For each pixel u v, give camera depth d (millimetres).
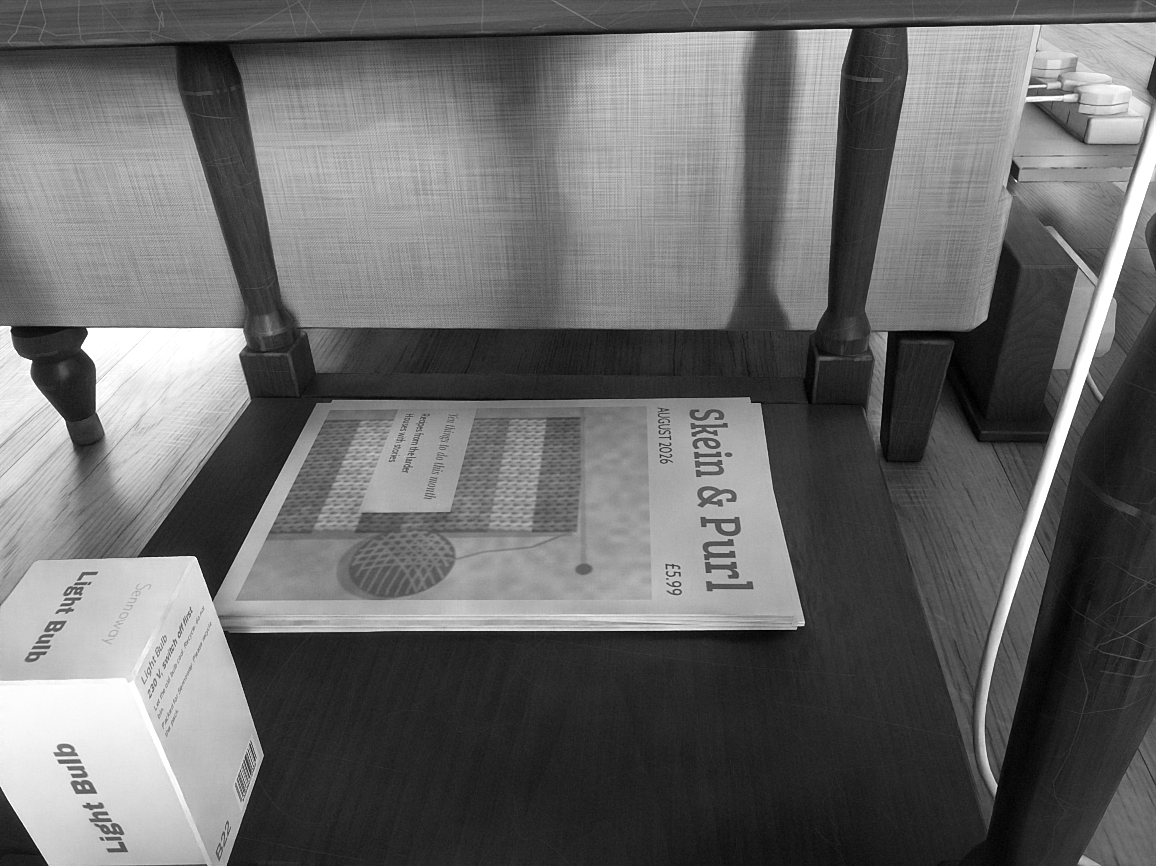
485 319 835
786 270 785
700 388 697
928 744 427
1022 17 167
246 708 415
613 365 1066
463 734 442
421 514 557
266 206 795
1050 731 261
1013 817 286
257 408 698
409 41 713
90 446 967
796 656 474
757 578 500
